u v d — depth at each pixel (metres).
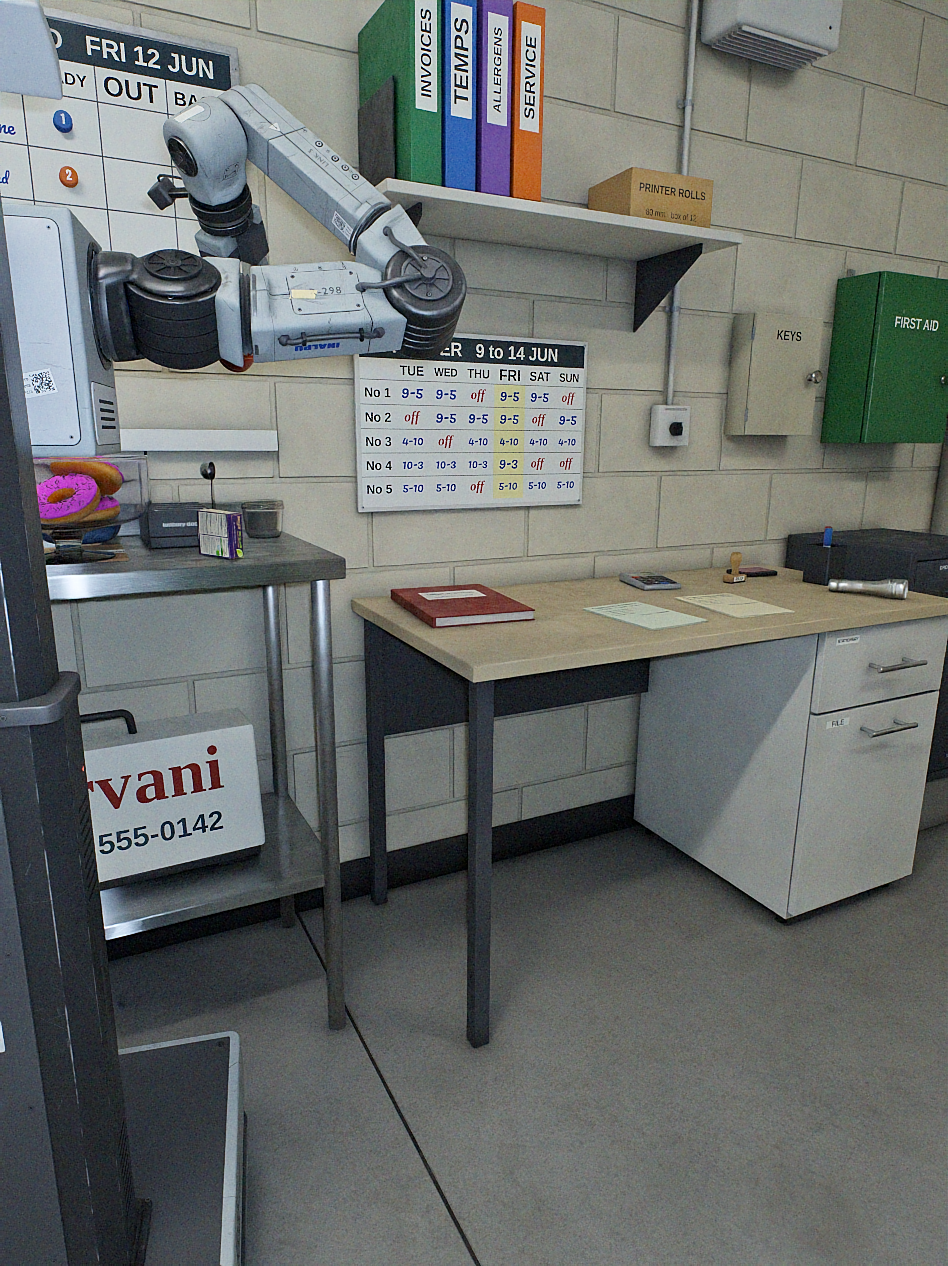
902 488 2.565
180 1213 0.913
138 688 1.640
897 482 2.547
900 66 2.186
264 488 1.667
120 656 1.611
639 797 2.291
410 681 1.869
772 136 2.047
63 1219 0.778
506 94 1.453
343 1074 1.431
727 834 1.988
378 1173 1.240
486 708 1.340
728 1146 1.293
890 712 1.825
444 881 2.050
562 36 1.744
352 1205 1.189
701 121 1.944
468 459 1.846
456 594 1.740
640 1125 1.330
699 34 1.895
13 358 0.649
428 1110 1.356
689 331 2.062
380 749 1.854
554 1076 1.430
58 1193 0.770
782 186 2.095
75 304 0.711
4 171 1.349
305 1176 1.234
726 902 1.968
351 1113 1.349
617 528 2.095
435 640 1.442
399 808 1.980
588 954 1.767
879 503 2.531
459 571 1.913
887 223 2.288
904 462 2.542
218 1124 1.030
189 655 1.672
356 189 0.878
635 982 1.678
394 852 1.996
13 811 0.677
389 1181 1.227
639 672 2.178
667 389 2.057
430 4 1.362
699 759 2.051
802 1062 1.467
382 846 1.913
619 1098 1.384
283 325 0.812
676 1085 1.413
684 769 2.106
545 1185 1.223
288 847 1.555
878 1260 1.116
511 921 1.884
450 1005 1.606
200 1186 0.946
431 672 1.889
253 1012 1.582
